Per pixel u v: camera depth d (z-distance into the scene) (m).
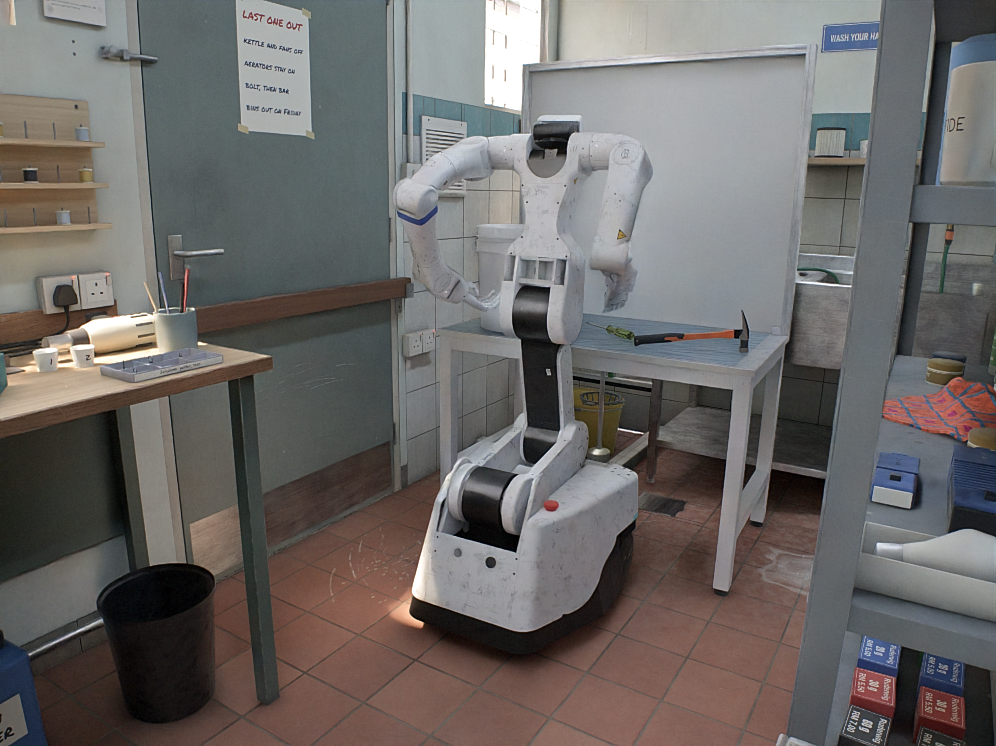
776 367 2.490
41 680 1.718
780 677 1.793
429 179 1.885
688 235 2.610
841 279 2.931
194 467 2.075
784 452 2.843
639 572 2.311
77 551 1.794
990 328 2.266
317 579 2.238
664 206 2.633
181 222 1.927
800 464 2.715
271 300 2.169
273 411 2.305
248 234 2.123
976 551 0.586
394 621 2.025
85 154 1.666
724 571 2.152
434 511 1.944
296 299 2.254
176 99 1.858
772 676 1.798
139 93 1.769
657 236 2.669
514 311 1.988
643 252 2.709
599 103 2.677
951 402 1.158
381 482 2.827
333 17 2.274
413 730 1.604
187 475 2.058
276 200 2.193
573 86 2.714
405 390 2.871
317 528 2.554
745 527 2.634
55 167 1.612
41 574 1.720
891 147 0.518
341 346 2.531
